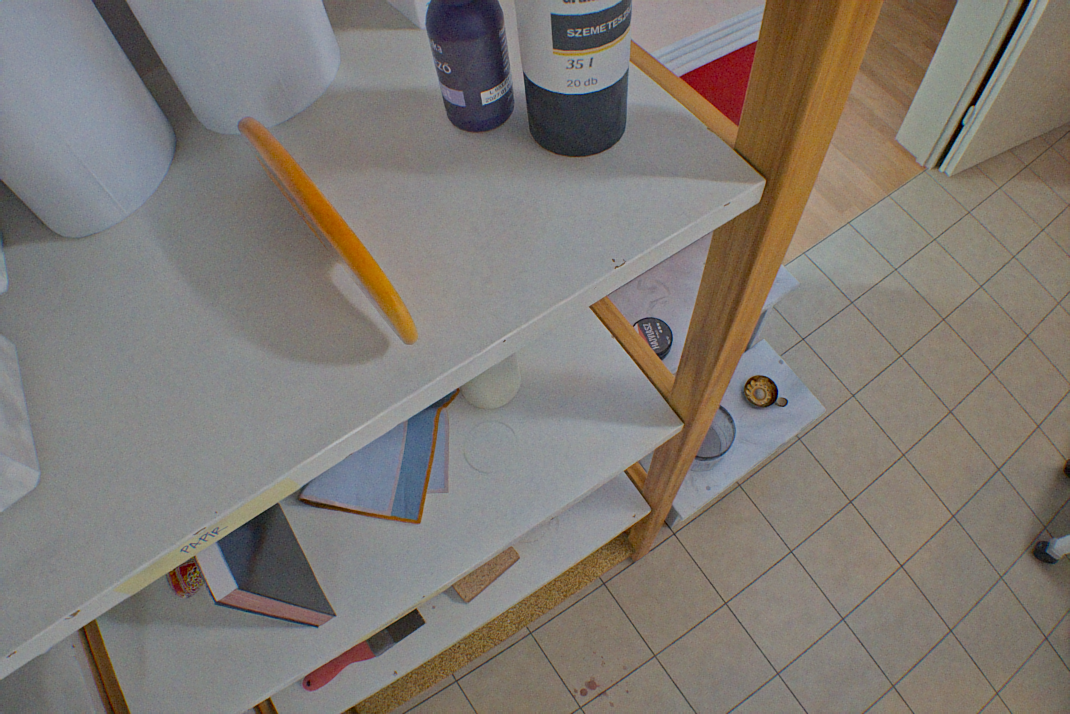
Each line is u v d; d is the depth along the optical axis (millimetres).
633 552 1382
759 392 1366
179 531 292
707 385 596
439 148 380
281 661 618
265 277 350
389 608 636
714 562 1472
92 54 307
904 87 2082
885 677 1320
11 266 377
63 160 323
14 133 293
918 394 1601
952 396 1590
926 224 1825
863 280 1756
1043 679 1262
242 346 332
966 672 1299
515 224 351
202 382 325
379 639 966
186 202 381
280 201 373
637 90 390
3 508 294
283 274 350
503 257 342
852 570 1432
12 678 615
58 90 294
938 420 1566
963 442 1534
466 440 707
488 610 991
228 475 302
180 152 402
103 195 358
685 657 1388
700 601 1438
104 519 296
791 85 296
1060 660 1273
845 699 1311
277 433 310
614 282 344
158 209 382
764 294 484
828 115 316
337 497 673
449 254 346
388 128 391
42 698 605
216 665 619
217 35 330
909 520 1467
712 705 1337
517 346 337
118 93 335
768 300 1183
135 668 619
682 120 376
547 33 292
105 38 319
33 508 301
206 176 389
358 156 383
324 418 311
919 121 1843
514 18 430
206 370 328
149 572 291
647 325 1137
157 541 290
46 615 276
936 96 1729
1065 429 1517
